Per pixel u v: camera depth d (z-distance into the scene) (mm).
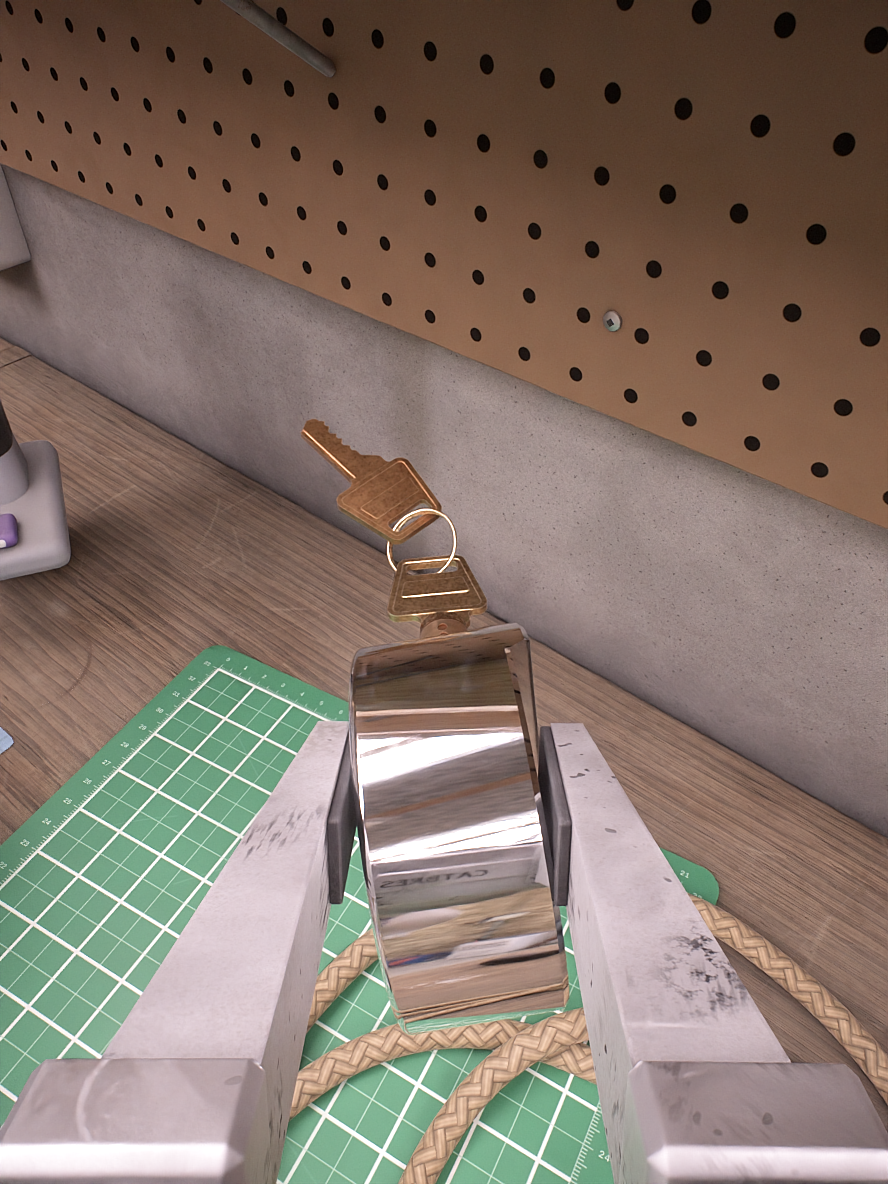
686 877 407
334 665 501
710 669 460
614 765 456
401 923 139
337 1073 335
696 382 323
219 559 564
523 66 301
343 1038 353
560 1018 339
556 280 338
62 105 475
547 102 302
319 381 535
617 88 285
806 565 389
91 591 540
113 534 579
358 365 505
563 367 358
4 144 533
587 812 135
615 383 346
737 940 378
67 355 730
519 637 164
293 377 550
